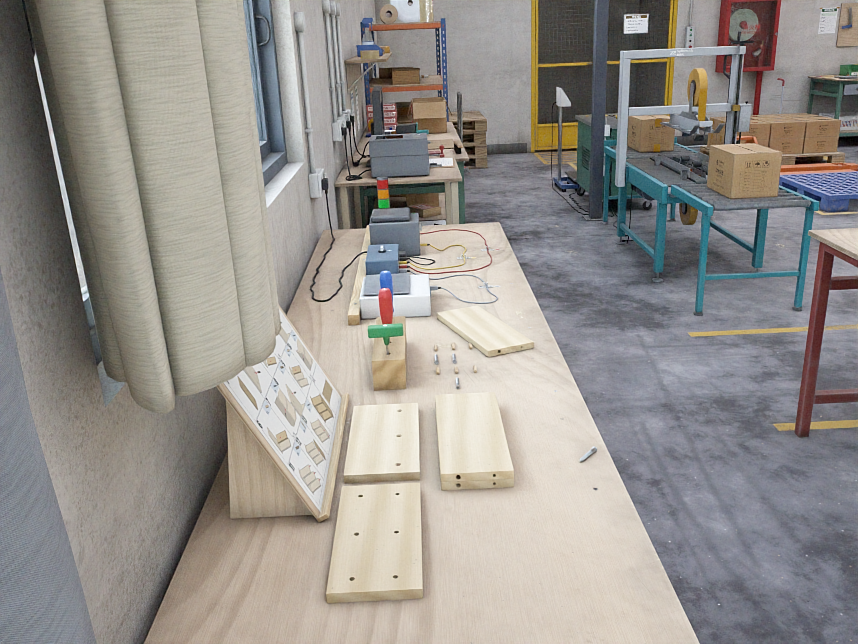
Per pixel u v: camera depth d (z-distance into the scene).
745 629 2.107
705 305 4.510
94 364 0.956
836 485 2.732
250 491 1.258
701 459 2.931
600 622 1.019
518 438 1.485
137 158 0.804
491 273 2.497
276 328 1.072
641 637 0.991
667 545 2.458
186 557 1.184
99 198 0.778
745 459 2.918
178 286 0.862
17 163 0.794
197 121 0.836
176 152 0.822
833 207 6.501
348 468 1.377
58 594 0.408
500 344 1.886
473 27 9.738
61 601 0.411
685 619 1.018
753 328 4.146
